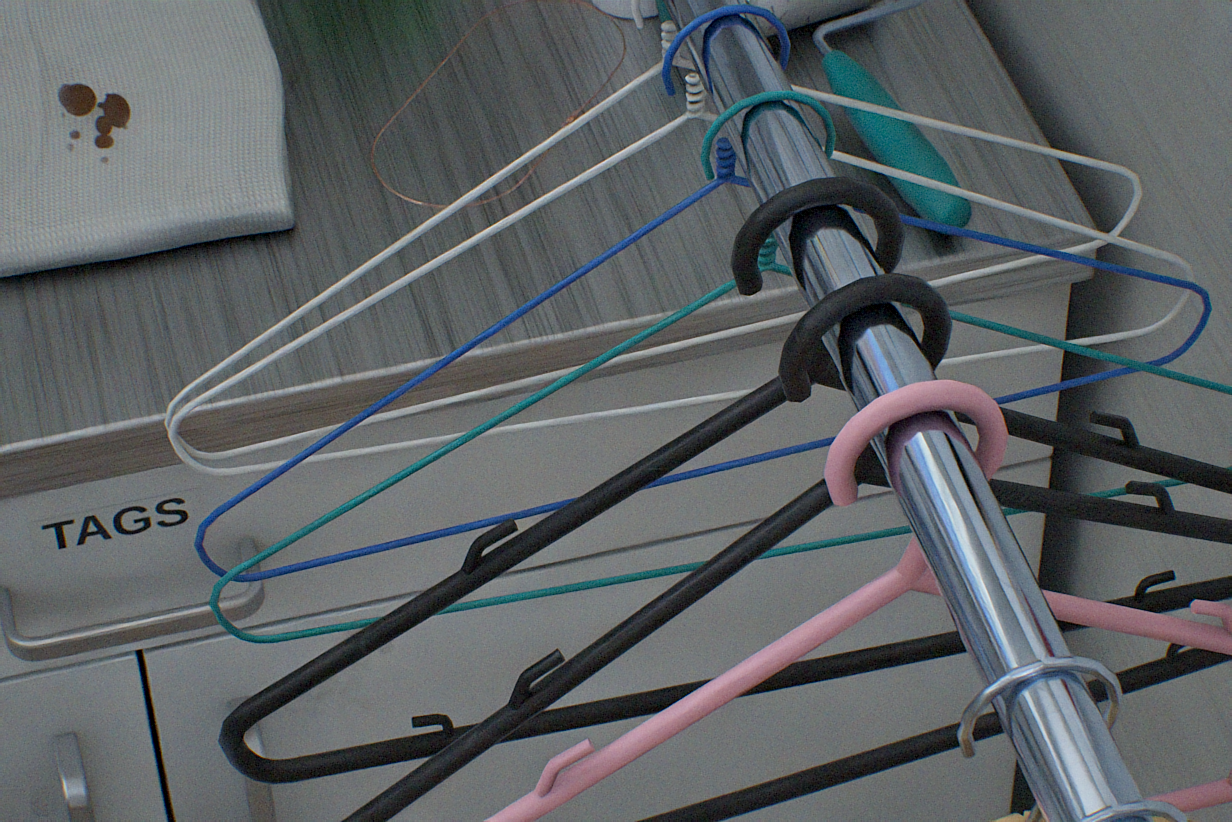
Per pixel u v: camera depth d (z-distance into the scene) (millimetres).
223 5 1500
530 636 1519
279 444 1181
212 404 1339
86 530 1394
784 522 979
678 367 1425
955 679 1629
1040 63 1503
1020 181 1432
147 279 1395
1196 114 1324
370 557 1454
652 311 1375
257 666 1483
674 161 1445
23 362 1359
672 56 1031
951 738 1084
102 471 1346
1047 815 812
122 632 1389
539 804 969
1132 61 1384
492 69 1493
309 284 1390
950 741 1084
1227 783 1067
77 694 1463
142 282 1393
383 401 1095
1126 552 1521
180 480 1389
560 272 1393
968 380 1481
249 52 1474
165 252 1407
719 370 1433
